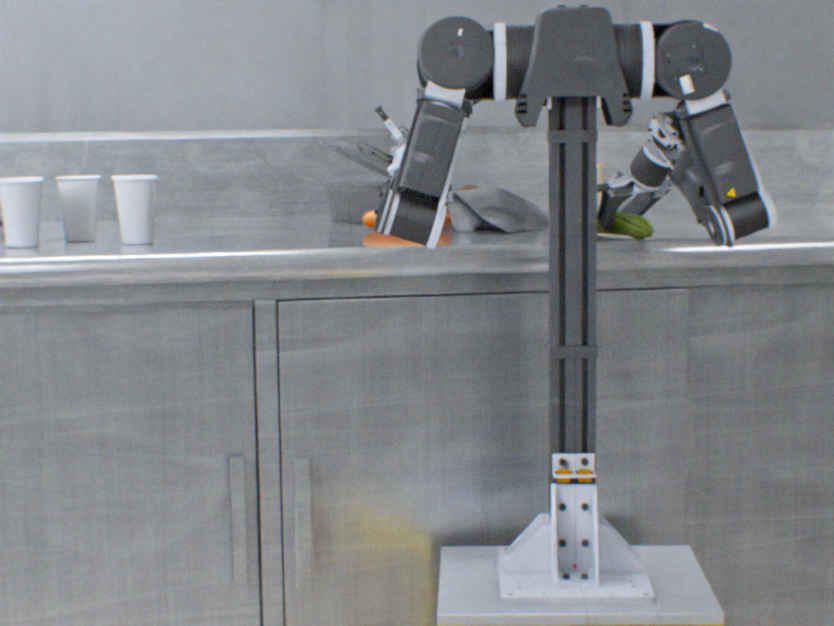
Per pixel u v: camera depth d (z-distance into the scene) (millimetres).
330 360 2285
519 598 2019
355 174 2995
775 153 3130
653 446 2384
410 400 2312
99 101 2928
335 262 2222
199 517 2306
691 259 2310
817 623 2492
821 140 3142
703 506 2435
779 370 2429
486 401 2332
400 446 2318
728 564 2454
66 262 2164
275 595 2312
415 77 3020
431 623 2360
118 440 2272
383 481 2321
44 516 2268
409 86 3021
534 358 2336
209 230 2625
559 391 2099
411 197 2020
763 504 2451
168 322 2264
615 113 2016
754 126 3123
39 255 2174
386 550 2334
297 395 2284
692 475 2426
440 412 2322
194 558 2312
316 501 2307
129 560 2296
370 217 2564
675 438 2388
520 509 2361
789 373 2432
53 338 2239
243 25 2955
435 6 3010
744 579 2462
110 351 2255
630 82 2026
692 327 2396
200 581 2318
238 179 2960
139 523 2292
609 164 3076
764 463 2443
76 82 2916
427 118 2021
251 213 2972
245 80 2968
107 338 2252
